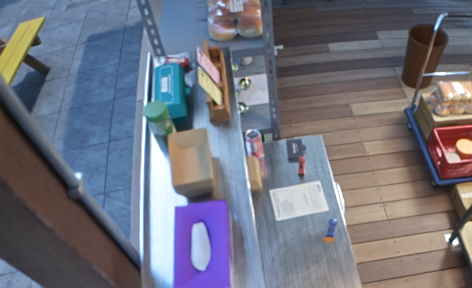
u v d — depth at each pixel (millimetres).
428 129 2511
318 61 3127
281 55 3152
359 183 2620
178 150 943
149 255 864
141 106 1540
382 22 3398
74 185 612
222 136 1007
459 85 2327
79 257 641
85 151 2712
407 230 2482
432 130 2471
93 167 2651
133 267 889
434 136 2411
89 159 2680
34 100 2960
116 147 2726
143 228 865
